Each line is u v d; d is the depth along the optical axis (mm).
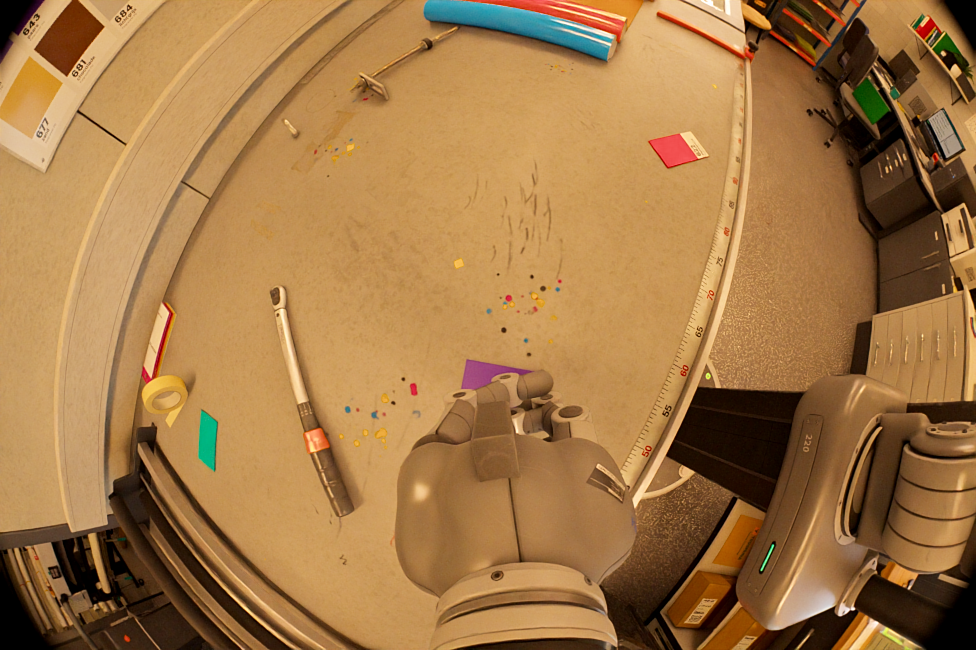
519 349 328
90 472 209
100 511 213
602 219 345
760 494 363
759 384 1083
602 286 331
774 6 1252
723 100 368
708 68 385
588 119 373
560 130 373
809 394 207
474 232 355
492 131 381
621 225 342
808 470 166
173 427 350
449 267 350
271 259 378
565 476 109
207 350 366
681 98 372
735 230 317
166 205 311
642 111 371
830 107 1320
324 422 331
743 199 322
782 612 111
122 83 145
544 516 90
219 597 249
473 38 429
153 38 145
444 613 67
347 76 439
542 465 107
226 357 360
